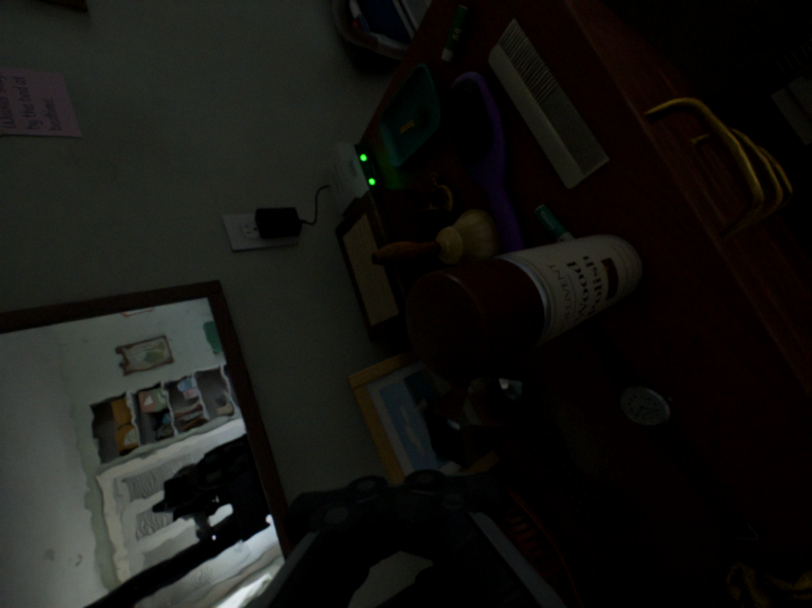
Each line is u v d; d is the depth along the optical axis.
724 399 0.248
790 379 0.219
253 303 0.513
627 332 0.292
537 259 0.195
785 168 0.729
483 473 0.117
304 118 0.714
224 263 0.513
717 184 0.408
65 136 0.461
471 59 0.357
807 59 0.673
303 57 0.785
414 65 0.424
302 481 0.459
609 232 0.286
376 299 0.466
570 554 0.394
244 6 0.744
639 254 0.272
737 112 0.767
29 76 0.465
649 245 0.265
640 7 0.863
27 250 0.397
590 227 0.297
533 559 0.388
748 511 0.251
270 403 0.474
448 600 0.107
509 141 0.342
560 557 0.393
